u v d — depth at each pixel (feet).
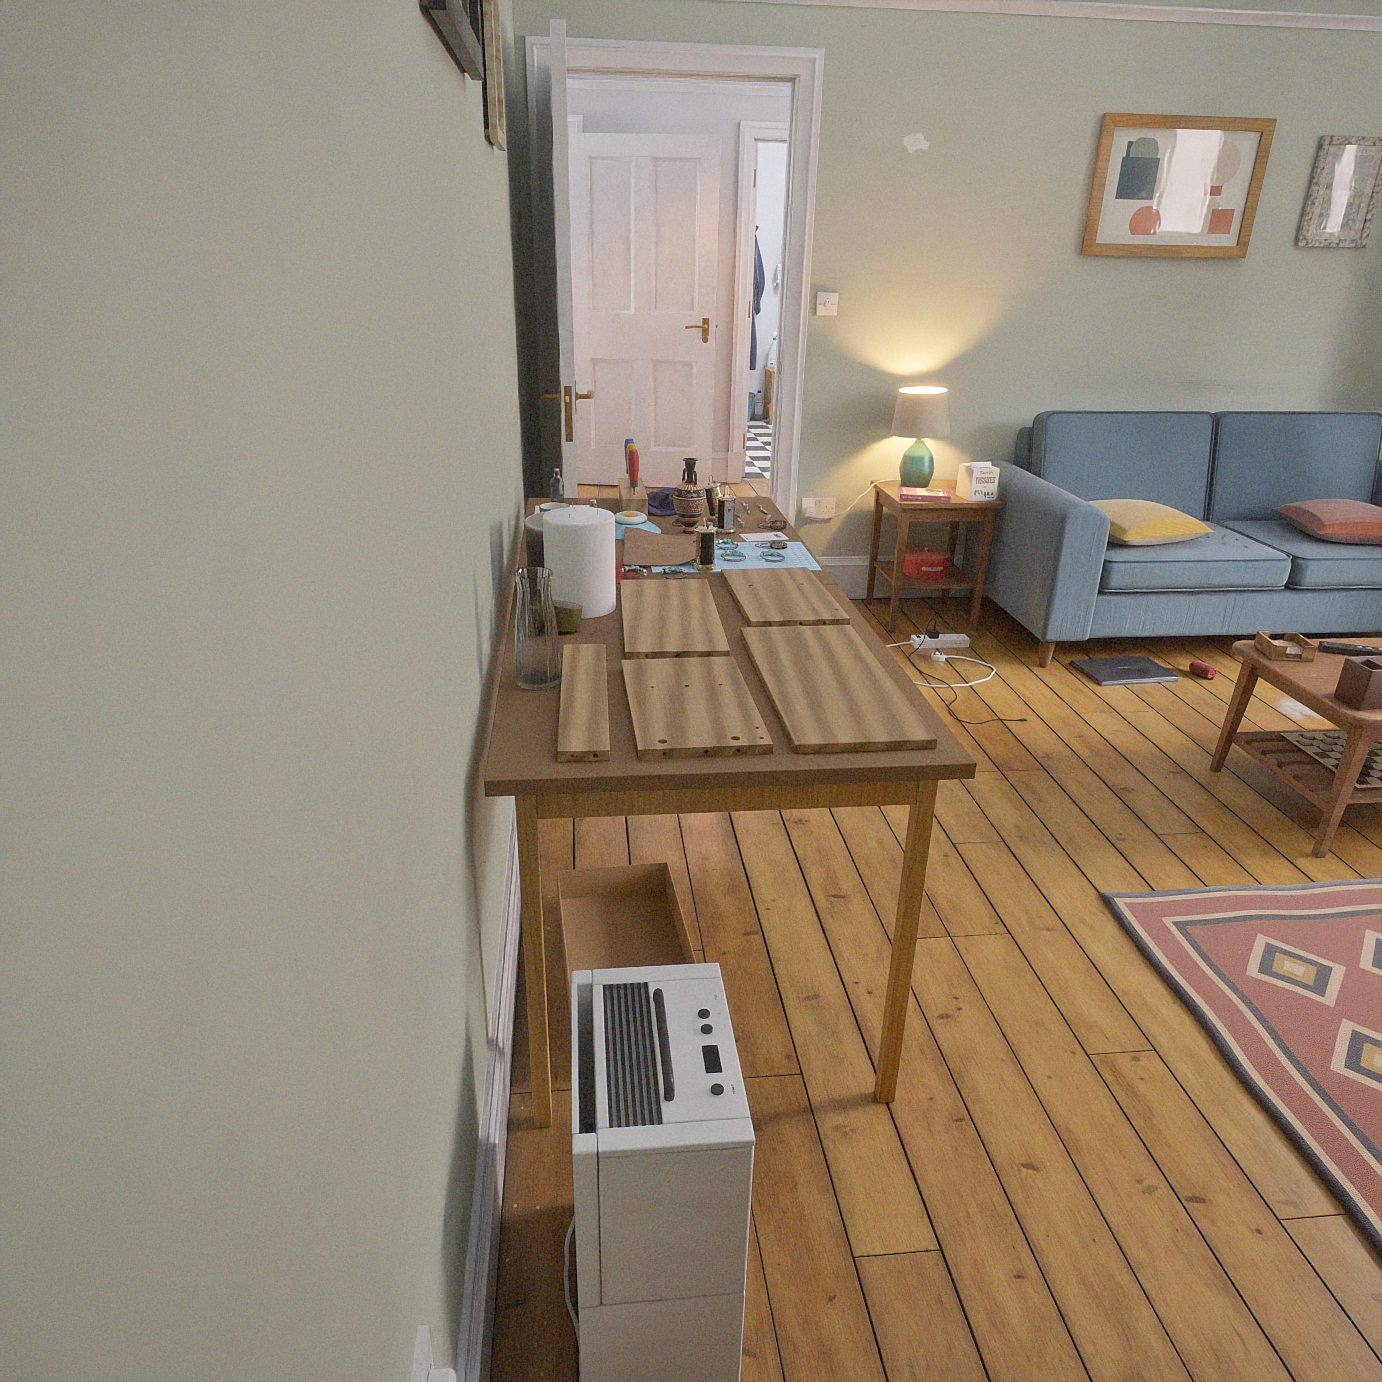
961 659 12.880
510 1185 5.595
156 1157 1.329
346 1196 2.341
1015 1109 6.157
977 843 8.902
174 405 1.456
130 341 1.316
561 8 11.638
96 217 1.230
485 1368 4.468
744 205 19.882
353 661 2.561
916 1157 5.818
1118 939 7.697
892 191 12.810
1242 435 13.735
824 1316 4.944
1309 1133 5.997
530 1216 5.419
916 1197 5.573
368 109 2.948
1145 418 13.559
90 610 1.189
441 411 4.398
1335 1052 6.611
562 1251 5.235
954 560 14.902
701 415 20.786
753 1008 6.926
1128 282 13.586
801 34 12.001
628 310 20.137
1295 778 9.180
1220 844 8.964
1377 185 13.324
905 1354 4.782
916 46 12.180
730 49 11.928
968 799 9.611
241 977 1.672
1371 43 12.706
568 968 6.852
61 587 1.124
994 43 12.256
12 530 1.029
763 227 28.343
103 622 1.221
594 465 21.436
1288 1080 6.379
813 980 7.202
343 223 2.580
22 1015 1.024
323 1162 2.150
